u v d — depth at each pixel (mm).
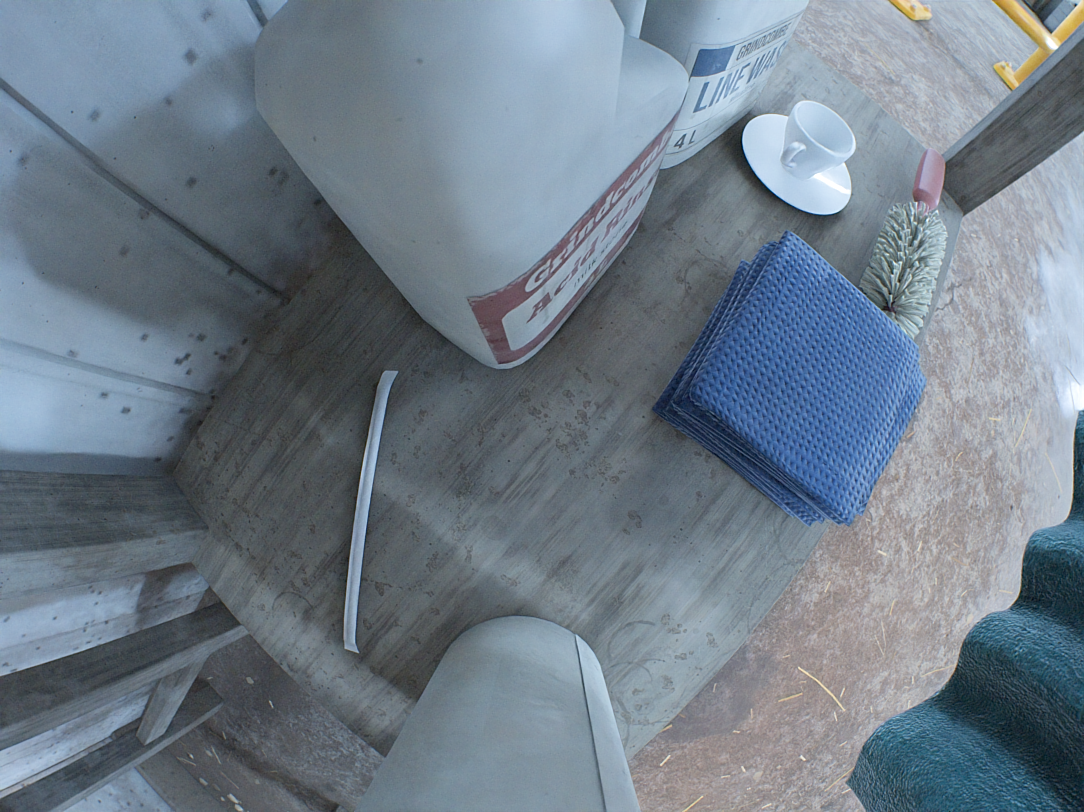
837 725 510
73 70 74
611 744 168
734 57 217
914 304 279
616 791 128
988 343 582
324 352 326
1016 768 71
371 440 311
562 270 216
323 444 317
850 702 514
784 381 249
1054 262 609
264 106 98
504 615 302
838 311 254
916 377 249
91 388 208
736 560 304
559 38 87
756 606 299
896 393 247
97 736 367
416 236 129
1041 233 619
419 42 74
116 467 268
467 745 138
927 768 117
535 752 136
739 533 306
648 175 229
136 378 251
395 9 70
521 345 273
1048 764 54
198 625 343
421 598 303
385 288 331
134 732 320
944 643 518
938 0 773
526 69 88
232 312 309
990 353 579
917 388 248
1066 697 65
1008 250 608
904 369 249
